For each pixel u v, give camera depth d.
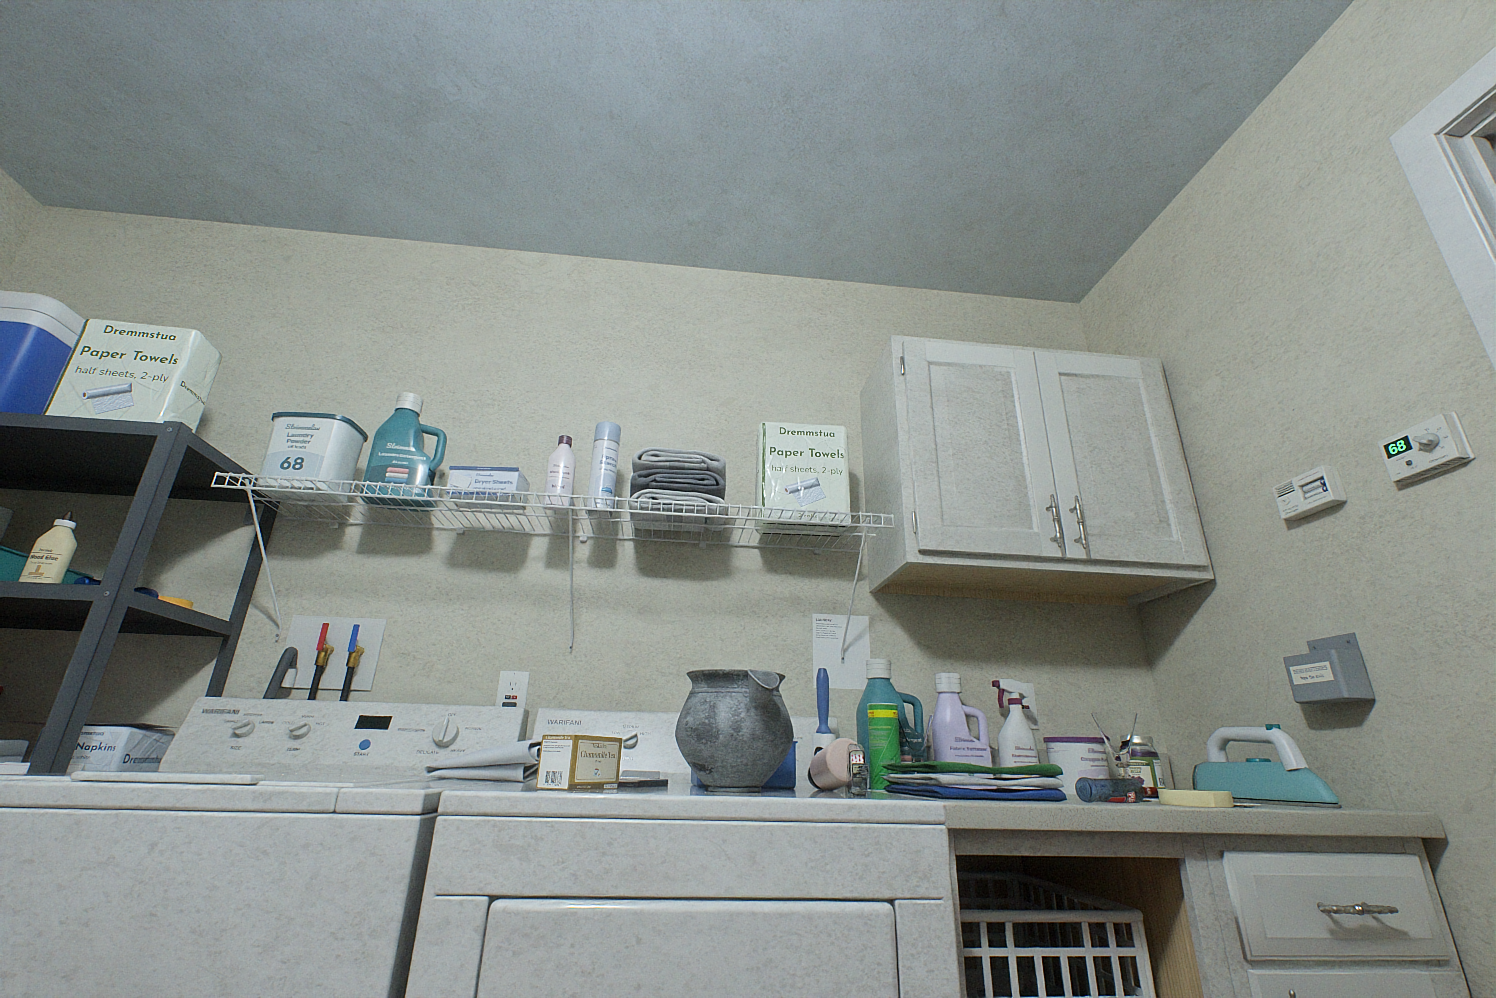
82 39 1.508
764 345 2.072
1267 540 1.488
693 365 2.018
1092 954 1.114
